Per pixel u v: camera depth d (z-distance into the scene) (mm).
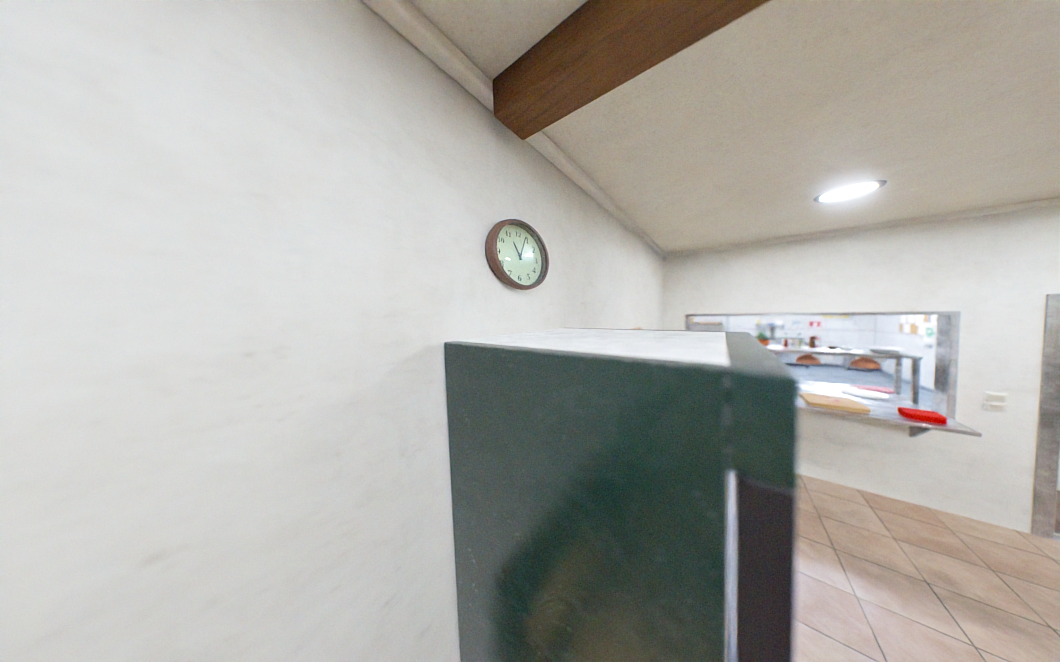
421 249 579
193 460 330
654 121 848
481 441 543
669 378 312
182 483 324
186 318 326
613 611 378
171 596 317
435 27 553
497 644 551
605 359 362
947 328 1827
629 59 540
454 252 650
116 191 288
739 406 272
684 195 1402
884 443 2014
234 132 357
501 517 518
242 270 364
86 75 274
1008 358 1680
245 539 366
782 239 2262
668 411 315
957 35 596
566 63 549
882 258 1966
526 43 594
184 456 325
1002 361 1693
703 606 305
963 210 1710
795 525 253
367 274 491
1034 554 1532
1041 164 1159
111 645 286
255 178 374
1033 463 1649
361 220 483
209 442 341
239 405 362
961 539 1639
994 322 1702
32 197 253
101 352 281
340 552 458
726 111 811
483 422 535
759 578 272
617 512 364
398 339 539
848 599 1316
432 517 602
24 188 250
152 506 307
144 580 302
